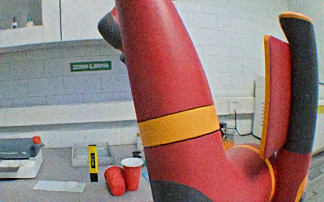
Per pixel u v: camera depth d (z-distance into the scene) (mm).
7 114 1317
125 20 303
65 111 1318
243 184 268
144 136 297
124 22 306
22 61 1298
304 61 233
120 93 1346
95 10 943
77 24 955
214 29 1266
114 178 878
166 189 272
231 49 1292
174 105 264
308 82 236
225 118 1387
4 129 1381
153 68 275
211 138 260
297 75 251
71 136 1395
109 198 849
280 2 1204
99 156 1210
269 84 236
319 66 996
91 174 973
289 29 244
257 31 1260
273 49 225
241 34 1269
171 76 266
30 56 1293
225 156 272
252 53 1295
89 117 1328
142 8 280
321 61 957
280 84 241
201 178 252
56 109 1315
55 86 1332
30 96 1341
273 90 235
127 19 299
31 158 1062
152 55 276
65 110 1317
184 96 262
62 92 1340
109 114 1326
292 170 273
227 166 266
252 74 1326
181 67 266
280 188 293
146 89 283
